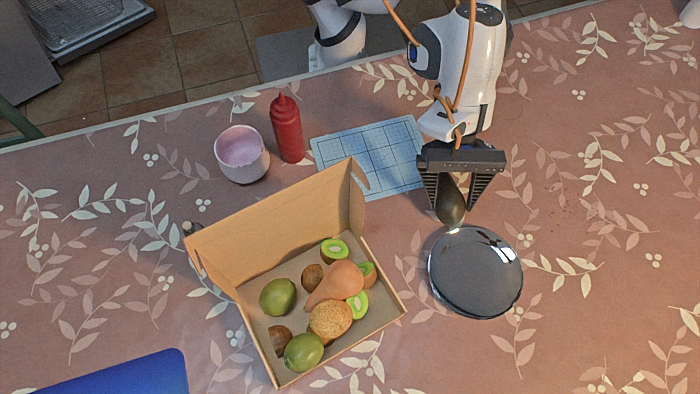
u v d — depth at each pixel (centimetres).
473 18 54.2
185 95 189.6
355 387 75.2
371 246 85.2
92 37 189.8
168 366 76.1
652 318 80.4
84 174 90.5
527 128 96.2
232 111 96.6
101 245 84.7
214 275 63.6
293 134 81.7
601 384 75.9
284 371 76.0
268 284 77.4
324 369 76.3
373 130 95.3
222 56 198.0
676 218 88.2
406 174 91.1
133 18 198.7
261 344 77.7
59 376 75.5
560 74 102.1
